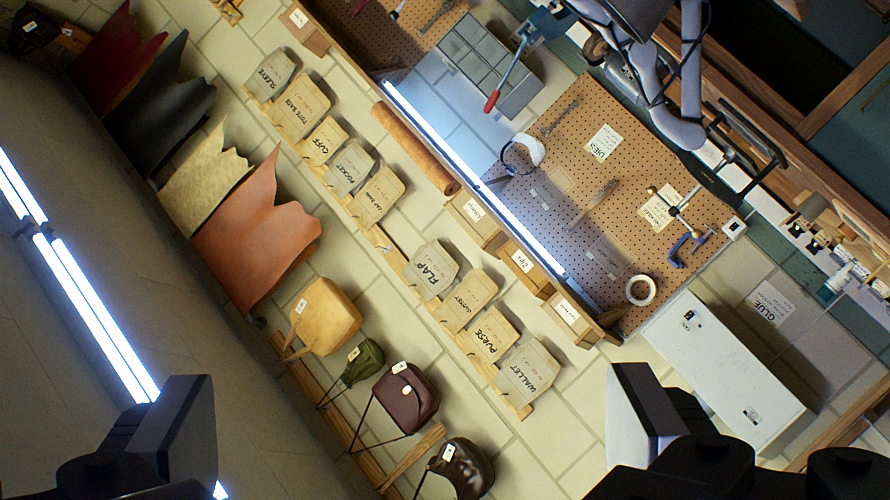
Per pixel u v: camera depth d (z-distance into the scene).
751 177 4.117
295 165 4.962
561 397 4.217
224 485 3.679
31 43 5.288
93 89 5.414
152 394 3.624
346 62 4.978
